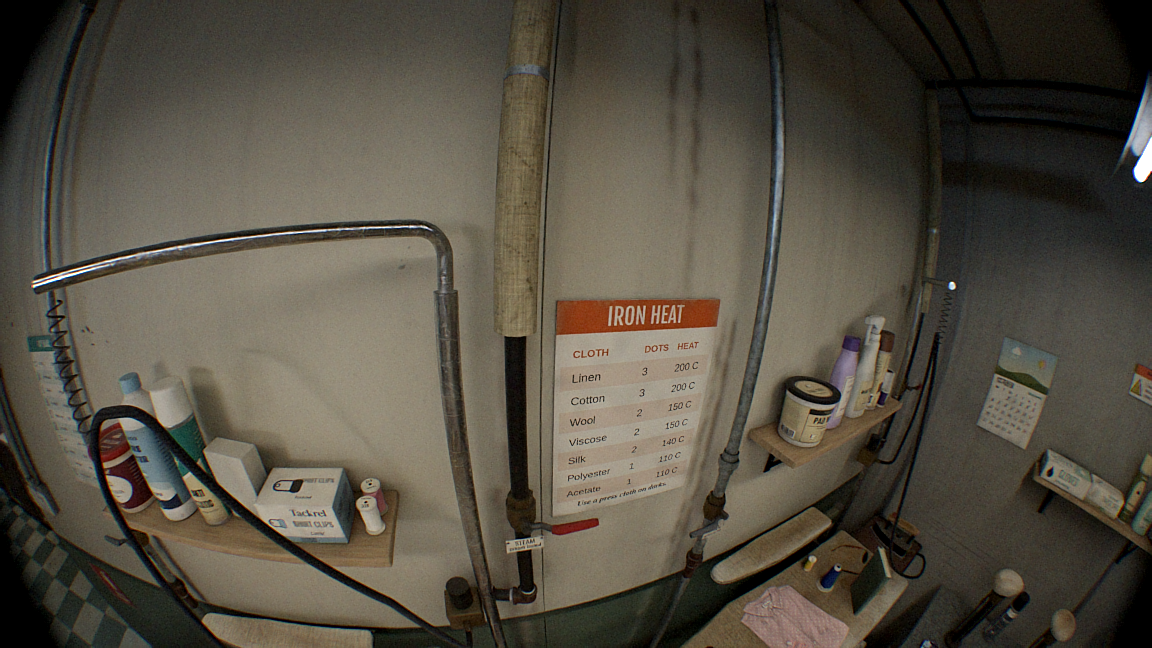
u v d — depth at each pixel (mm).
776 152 493
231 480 298
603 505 635
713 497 679
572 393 539
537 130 332
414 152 375
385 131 353
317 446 421
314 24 260
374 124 345
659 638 871
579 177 456
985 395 719
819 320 730
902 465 1057
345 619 517
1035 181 431
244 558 396
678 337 580
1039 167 397
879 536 904
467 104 378
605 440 588
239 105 254
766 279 553
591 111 434
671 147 488
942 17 366
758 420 739
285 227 225
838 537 963
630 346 552
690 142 496
